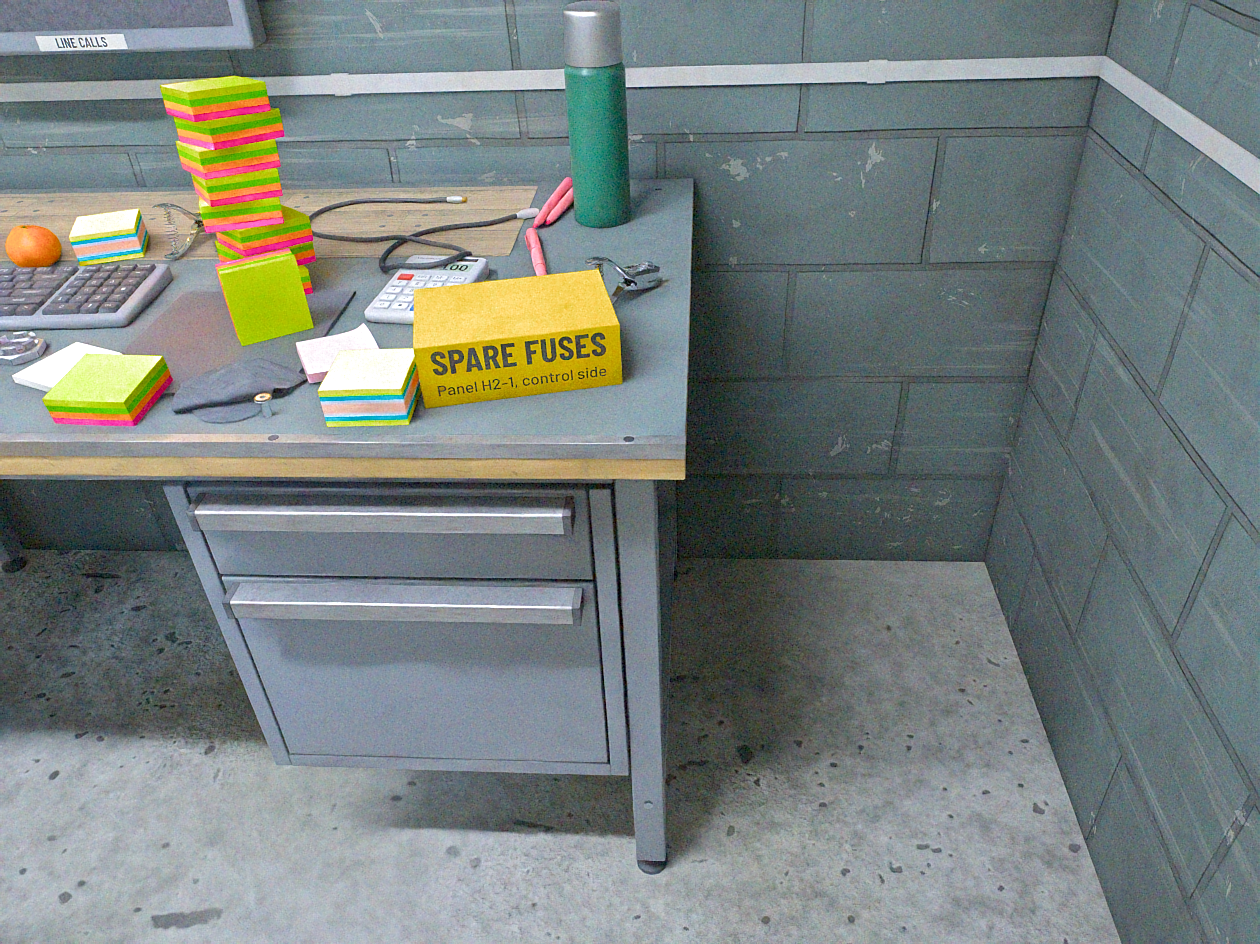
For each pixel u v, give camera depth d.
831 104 1.324
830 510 1.743
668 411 0.875
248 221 1.033
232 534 0.975
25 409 0.922
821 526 1.766
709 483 1.724
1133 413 1.177
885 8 1.249
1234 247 0.956
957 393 1.582
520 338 0.870
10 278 1.126
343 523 0.917
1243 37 0.943
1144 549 1.146
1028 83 1.292
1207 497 1.004
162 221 1.327
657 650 1.043
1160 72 1.114
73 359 0.980
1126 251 1.200
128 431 0.882
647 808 1.208
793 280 1.482
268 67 1.343
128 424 0.889
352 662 1.079
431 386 0.882
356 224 1.289
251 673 1.101
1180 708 1.057
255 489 0.938
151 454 0.874
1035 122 1.321
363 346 0.978
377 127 1.383
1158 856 1.106
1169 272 1.089
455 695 1.101
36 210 1.384
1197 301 1.027
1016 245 1.426
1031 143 1.338
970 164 1.360
